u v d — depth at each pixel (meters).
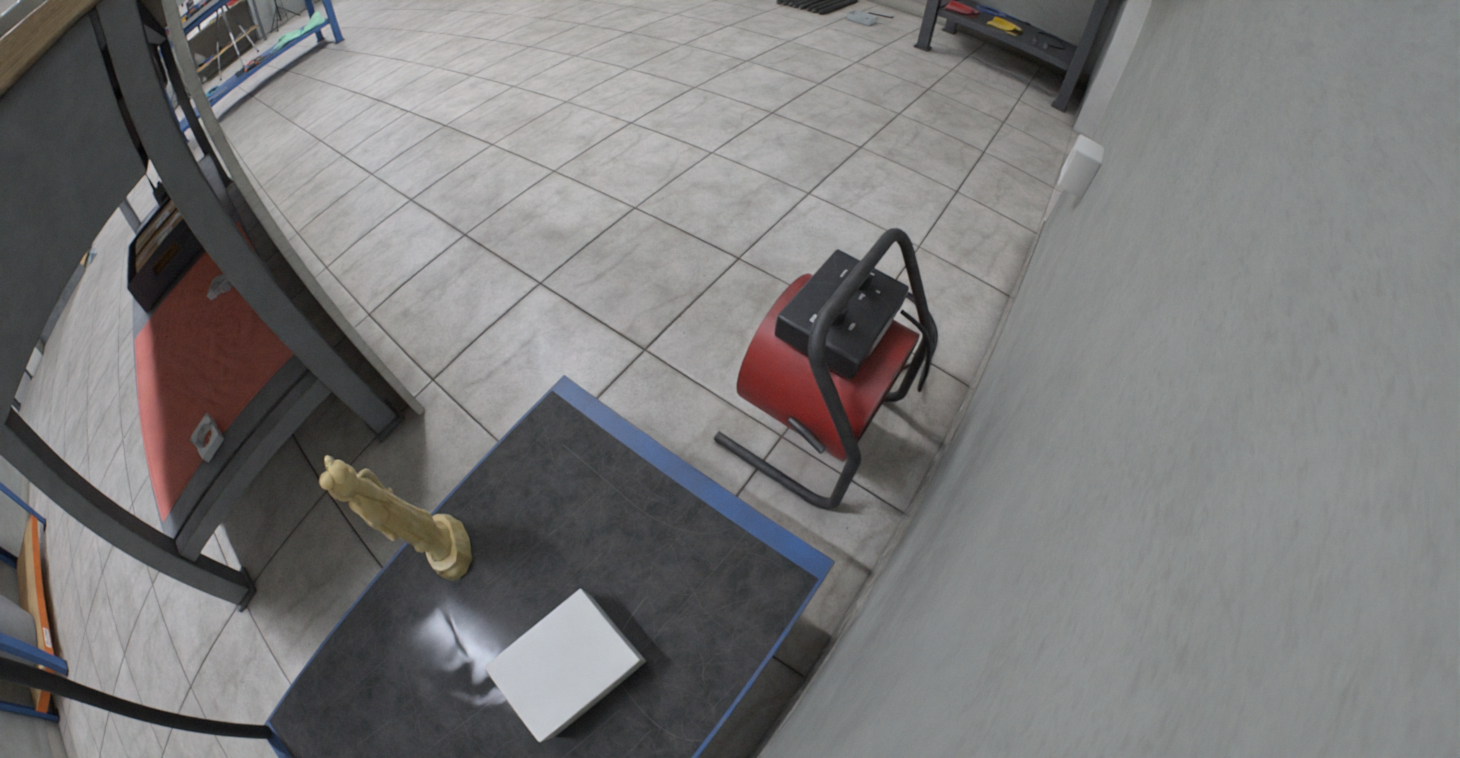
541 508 0.600
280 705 0.420
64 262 0.157
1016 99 1.621
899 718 0.255
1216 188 0.185
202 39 2.442
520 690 0.444
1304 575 0.059
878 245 0.563
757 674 0.511
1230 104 0.179
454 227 1.106
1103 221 0.450
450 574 0.532
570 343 0.928
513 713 0.471
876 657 0.396
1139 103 0.466
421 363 0.896
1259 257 0.128
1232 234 0.157
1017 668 0.175
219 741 0.450
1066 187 0.668
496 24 1.939
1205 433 0.133
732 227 1.106
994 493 0.371
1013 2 1.741
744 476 0.804
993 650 0.207
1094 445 0.231
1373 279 0.054
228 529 0.679
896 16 2.050
